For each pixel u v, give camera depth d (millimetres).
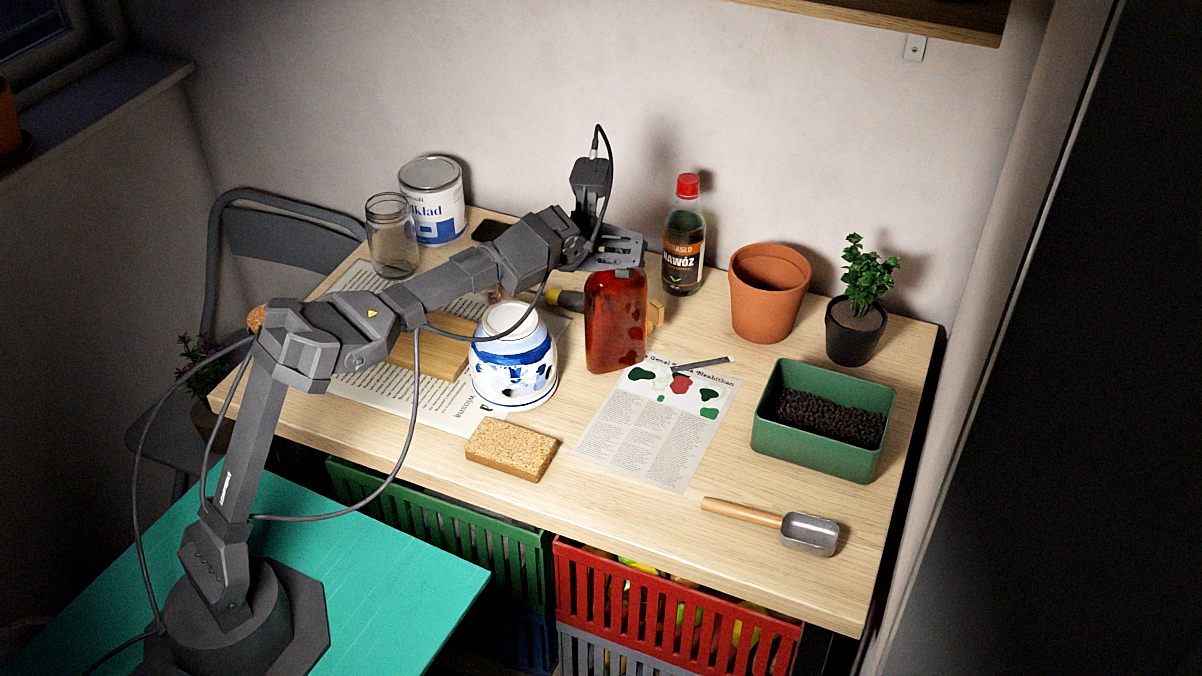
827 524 1251
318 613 1177
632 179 1656
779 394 1432
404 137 1798
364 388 1450
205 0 1783
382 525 1286
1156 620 791
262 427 993
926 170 1439
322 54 1753
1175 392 659
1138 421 684
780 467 1345
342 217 1901
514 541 1580
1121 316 641
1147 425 683
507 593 1690
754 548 1245
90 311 1871
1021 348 685
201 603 1103
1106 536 758
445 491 1343
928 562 854
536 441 1337
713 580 1228
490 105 1677
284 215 2063
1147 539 745
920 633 916
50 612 1976
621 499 1301
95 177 1800
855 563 1229
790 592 1197
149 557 1245
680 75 1501
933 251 1517
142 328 2009
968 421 773
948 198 1453
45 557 1926
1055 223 619
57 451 1885
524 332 1358
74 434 1913
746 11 1398
